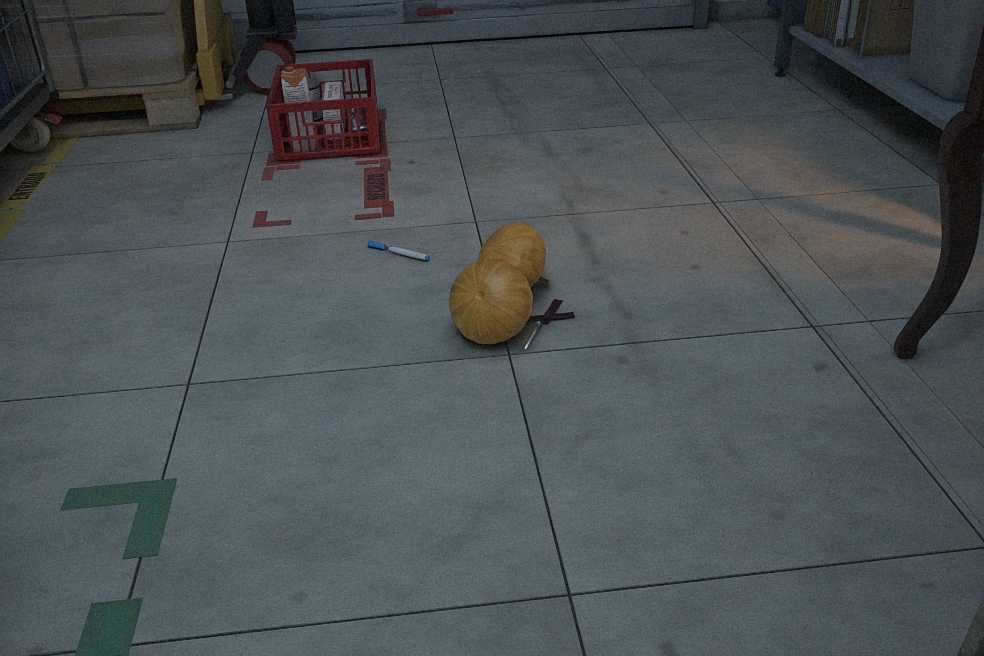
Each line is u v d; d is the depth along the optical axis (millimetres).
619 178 2476
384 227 2265
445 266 2080
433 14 3576
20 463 1535
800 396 1621
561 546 1333
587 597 1251
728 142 2675
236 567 1319
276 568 1315
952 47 2337
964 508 1371
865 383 1647
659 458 1492
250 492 1455
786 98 2991
